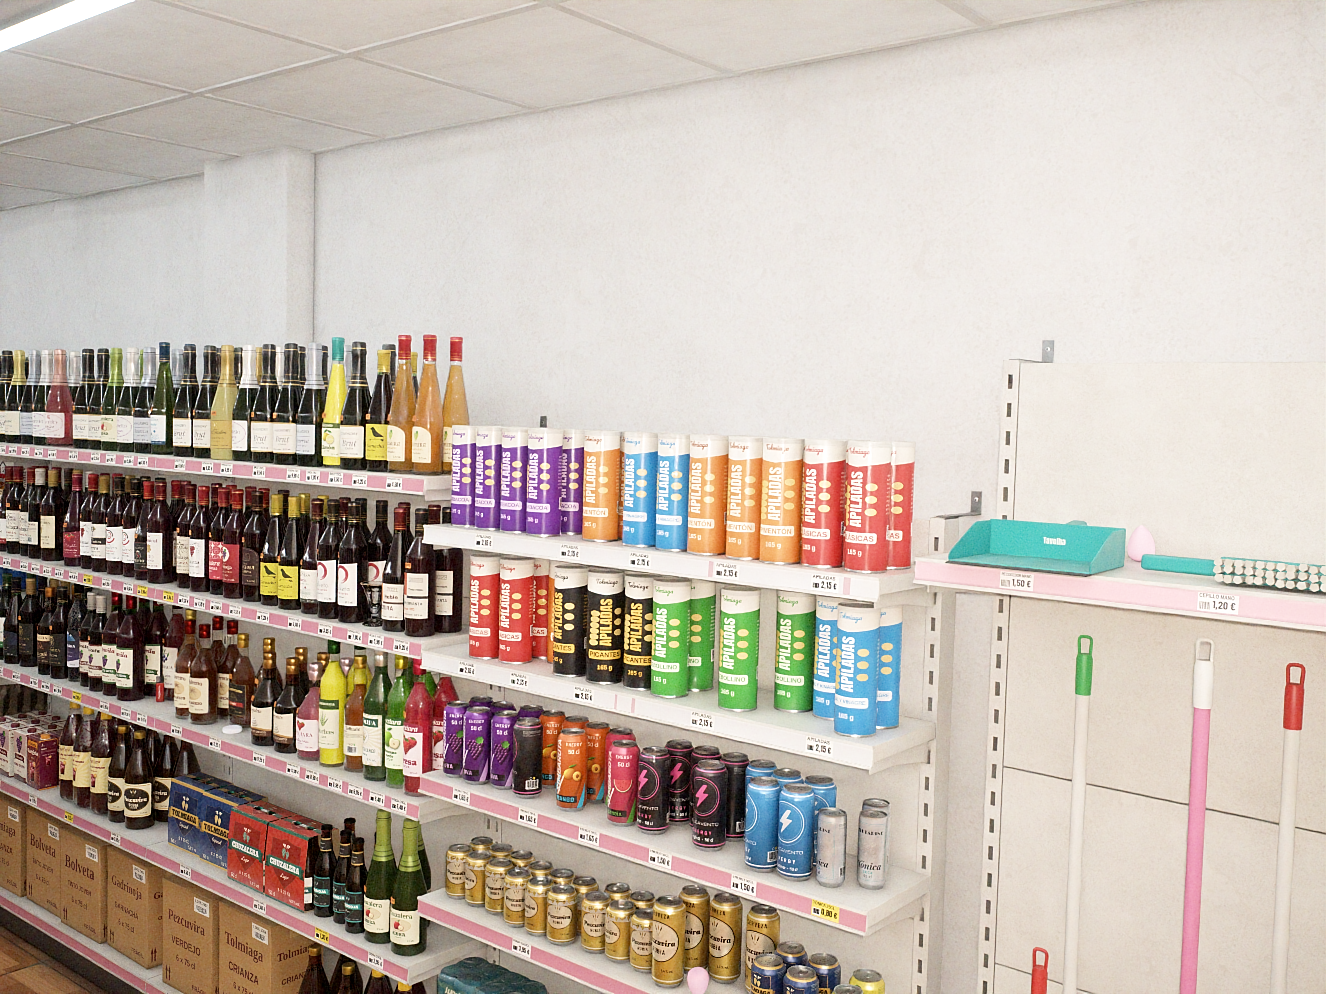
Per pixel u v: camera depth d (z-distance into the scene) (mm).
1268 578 1710
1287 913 1894
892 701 2263
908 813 2366
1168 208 2195
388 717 3011
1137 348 2235
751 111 2748
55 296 4815
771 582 2264
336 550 3144
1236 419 1980
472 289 3330
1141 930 2095
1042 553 2026
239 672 3535
